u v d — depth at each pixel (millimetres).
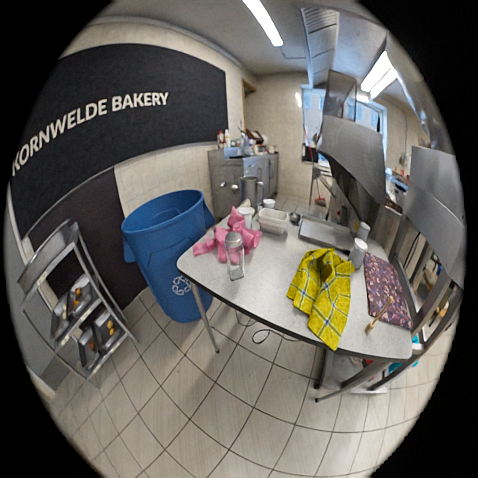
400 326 143
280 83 2037
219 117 1714
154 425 388
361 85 719
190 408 541
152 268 718
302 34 367
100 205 739
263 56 1394
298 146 2596
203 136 1577
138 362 717
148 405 487
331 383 470
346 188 969
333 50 455
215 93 1479
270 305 318
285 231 568
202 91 1288
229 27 704
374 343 164
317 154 2424
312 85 1297
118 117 626
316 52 566
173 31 513
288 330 264
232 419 502
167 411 494
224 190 1893
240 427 459
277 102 2328
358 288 297
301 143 2524
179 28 514
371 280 293
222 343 910
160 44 533
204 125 1529
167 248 687
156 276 750
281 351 818
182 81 999
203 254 489
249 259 453
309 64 772
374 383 315
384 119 1017
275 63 1568
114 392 449
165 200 1083
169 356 808
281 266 415
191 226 746
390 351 122
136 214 886
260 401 579
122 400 434
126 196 962
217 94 1517
